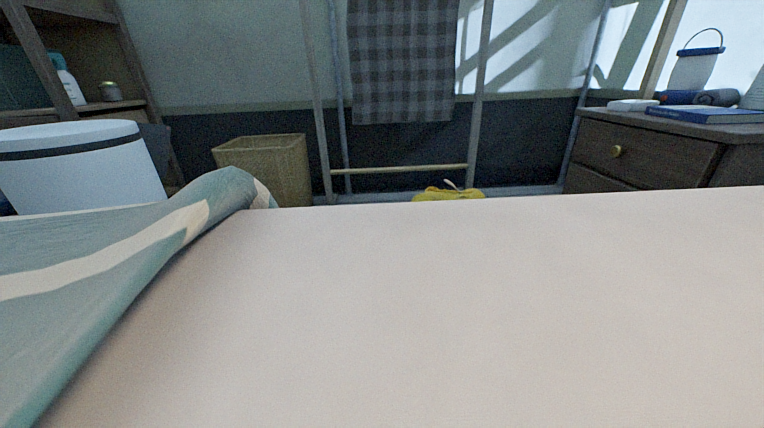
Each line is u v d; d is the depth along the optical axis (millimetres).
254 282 190
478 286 177
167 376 131
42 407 86
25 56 1116
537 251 209
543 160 1800
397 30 1250
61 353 111
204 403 120
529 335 143
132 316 167
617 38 1399
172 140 1690
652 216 248
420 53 1281
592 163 880
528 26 1470
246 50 1487
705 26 1027
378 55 1279
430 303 166
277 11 1410
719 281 172
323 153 1488
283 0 1390
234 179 262
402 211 279
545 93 1620
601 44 1502
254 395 122
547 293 169
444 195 750
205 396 122
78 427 113
